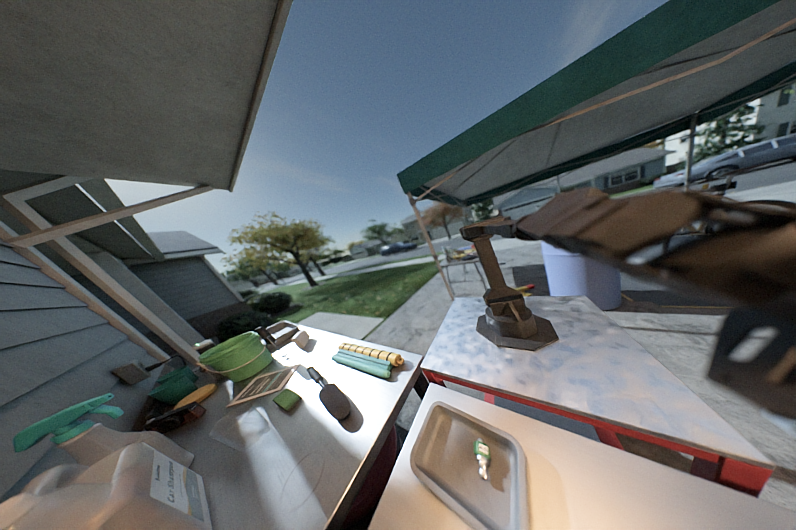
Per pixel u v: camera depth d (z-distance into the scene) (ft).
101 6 1.411
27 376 1.305
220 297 12.155
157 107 2.217
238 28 1.736
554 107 2.697
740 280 0.233
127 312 9.203
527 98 2.798
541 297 1.974
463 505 0.670
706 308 3.624
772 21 3.308
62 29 1.466
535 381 1.047
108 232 5.740
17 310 1.733
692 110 6.368
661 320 3.637
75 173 2.813
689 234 5.158
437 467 0.823
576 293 4.526
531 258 10.616
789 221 0.237
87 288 8.482
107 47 1.627
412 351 4.887
